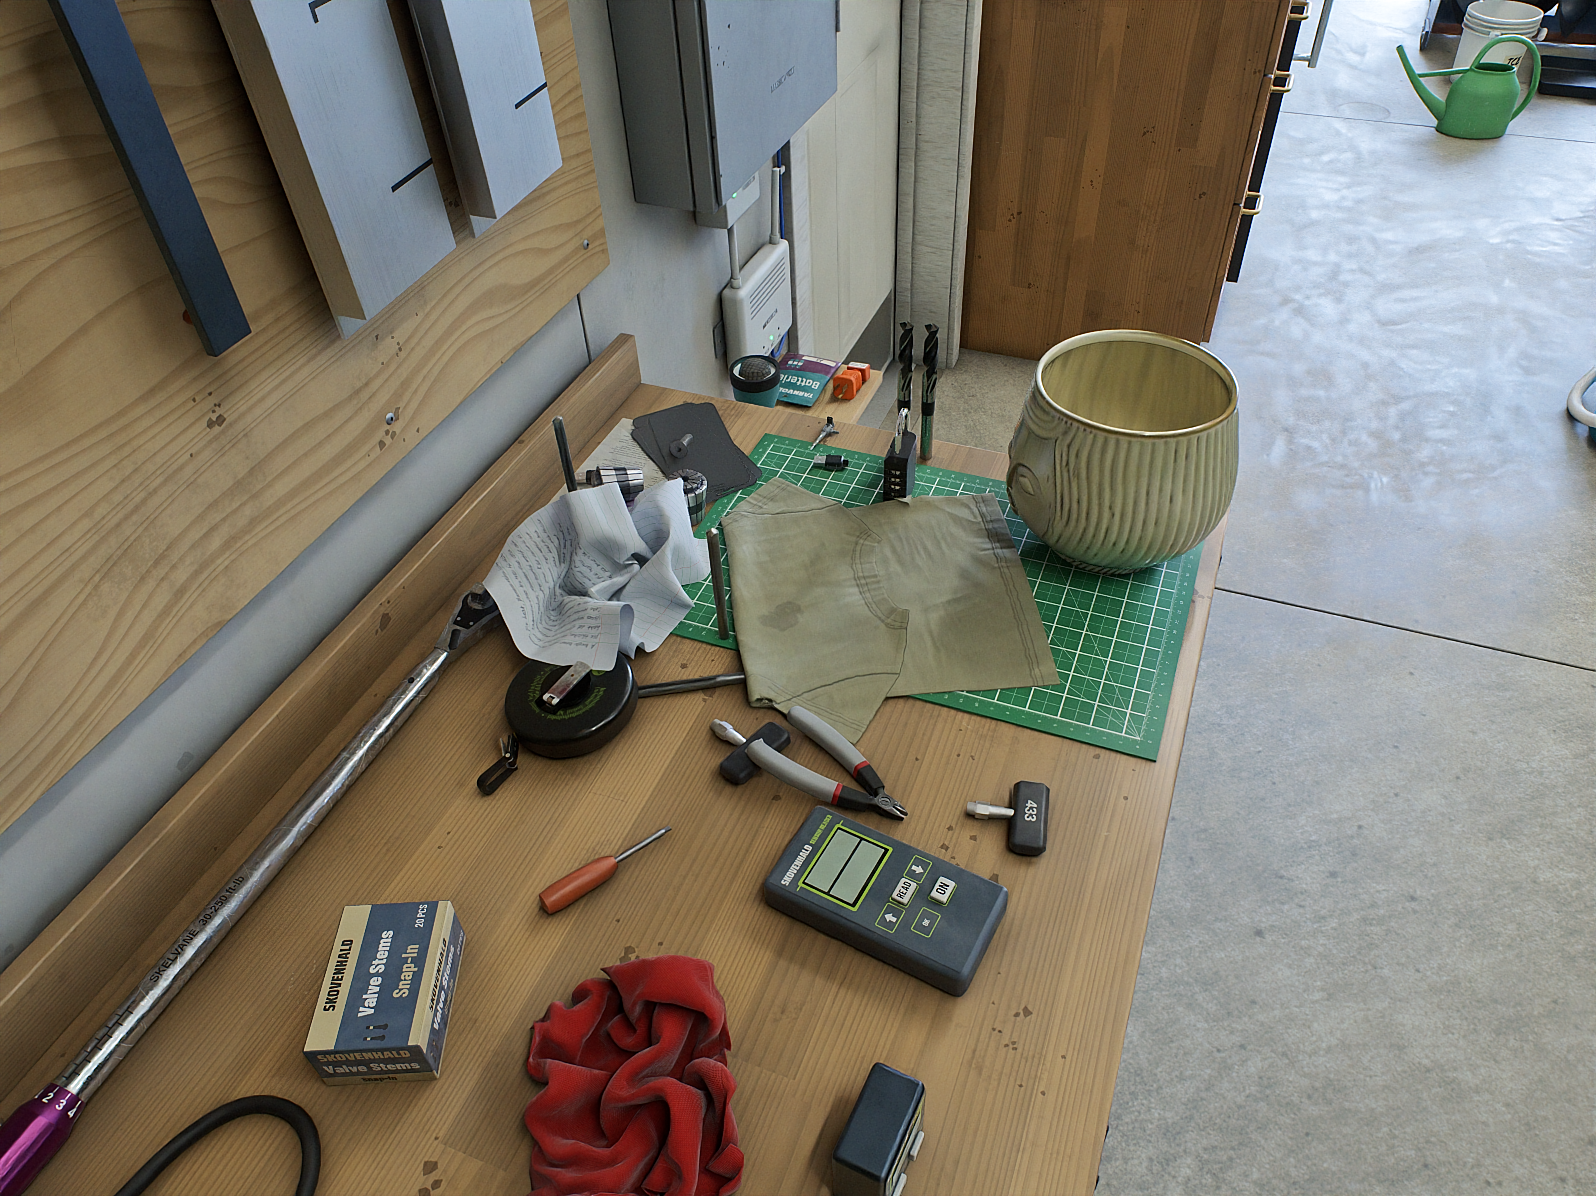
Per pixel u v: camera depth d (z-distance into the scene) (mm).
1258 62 2253
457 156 869
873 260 2539
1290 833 1828
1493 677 2053
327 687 900
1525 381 2729
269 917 795
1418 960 1662
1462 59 4044
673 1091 652
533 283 1064
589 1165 647
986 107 2507
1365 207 3427
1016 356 2885
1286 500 2437
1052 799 844
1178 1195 1443
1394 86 4119
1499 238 3255
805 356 1731
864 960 755
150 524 729
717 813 846
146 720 789
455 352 979
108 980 762
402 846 834
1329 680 2062
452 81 825
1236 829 1837
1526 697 2016
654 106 1159
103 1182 669
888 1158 606
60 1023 734
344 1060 683
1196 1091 1536
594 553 993
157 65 661
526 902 796
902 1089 632
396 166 816
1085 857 807
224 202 725
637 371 1262
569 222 1097
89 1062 695
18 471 639
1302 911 1726
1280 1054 1569
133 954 778
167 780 819
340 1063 686
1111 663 938
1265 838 1823
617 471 1098
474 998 745
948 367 2859
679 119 1158
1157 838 816
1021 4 2344
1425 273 3124
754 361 1412
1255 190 2730
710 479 1138
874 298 2606
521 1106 693
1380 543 2326
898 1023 723
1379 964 1660
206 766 818
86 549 690
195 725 831
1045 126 2486
